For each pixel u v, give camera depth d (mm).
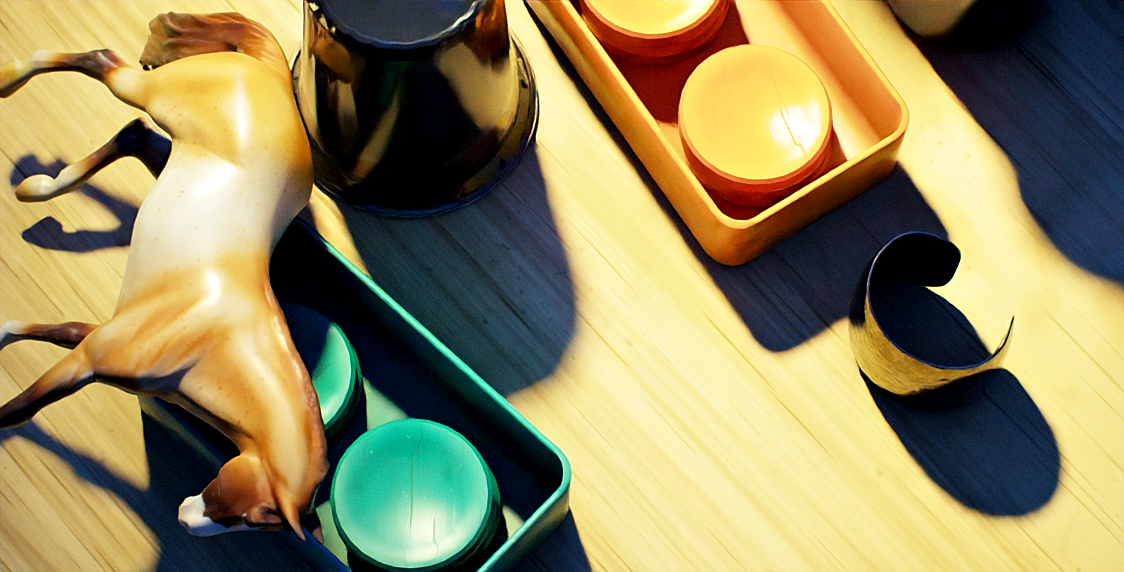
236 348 996
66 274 1106
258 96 1034
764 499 1081
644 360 1099
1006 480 1086
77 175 1090
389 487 1043
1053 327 1107
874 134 1125
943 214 1122
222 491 990
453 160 1095
